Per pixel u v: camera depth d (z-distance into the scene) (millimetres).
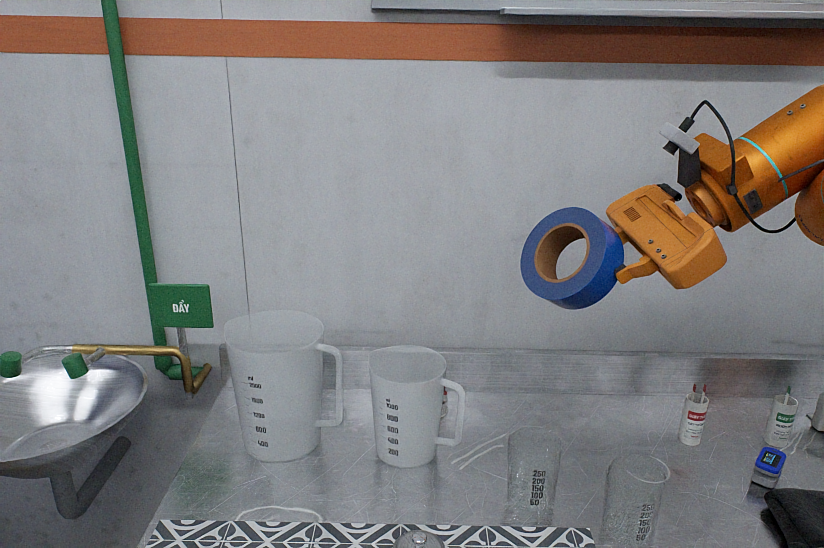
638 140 1057
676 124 1047
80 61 1020
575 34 996
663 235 800
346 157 1073
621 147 1062
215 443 1009
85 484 1157
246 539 824
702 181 802
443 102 1037
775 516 866
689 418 1009
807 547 807
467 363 1139
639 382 1149
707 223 757
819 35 992
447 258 1139
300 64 1018
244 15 992
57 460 906
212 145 1068
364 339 1202
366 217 1112
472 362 1138
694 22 988
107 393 1123
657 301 1166
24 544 1400
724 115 1040
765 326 1182
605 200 1096
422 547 802
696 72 1016
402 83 1027
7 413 1074
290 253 1139
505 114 1044
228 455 982
